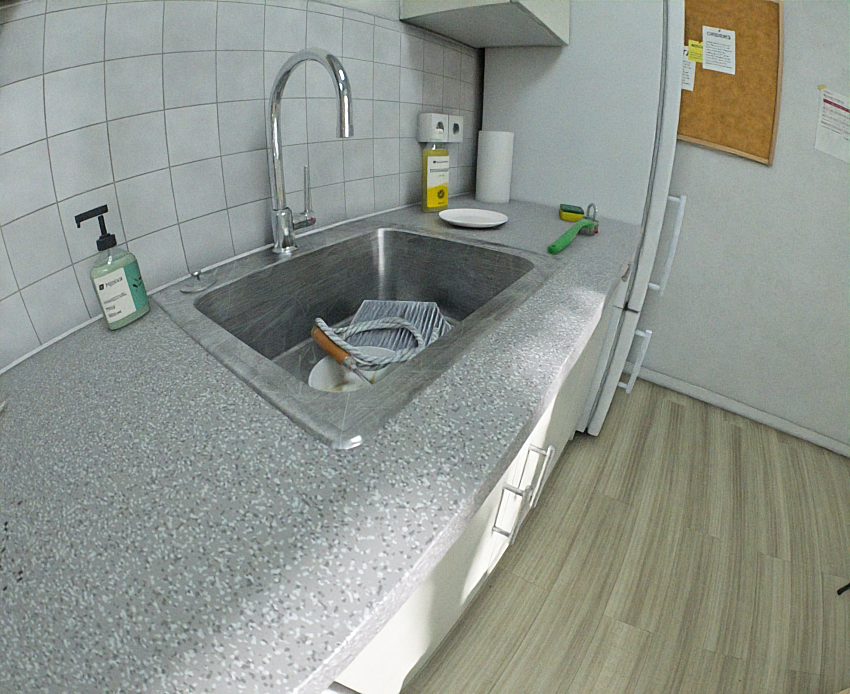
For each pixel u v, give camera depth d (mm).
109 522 167
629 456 1376
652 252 1011
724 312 1441
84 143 309
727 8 787
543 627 814
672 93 754
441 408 298
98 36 242
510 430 278
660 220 955
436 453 257
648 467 1316
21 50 150
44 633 81
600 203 1042
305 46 548
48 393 264
